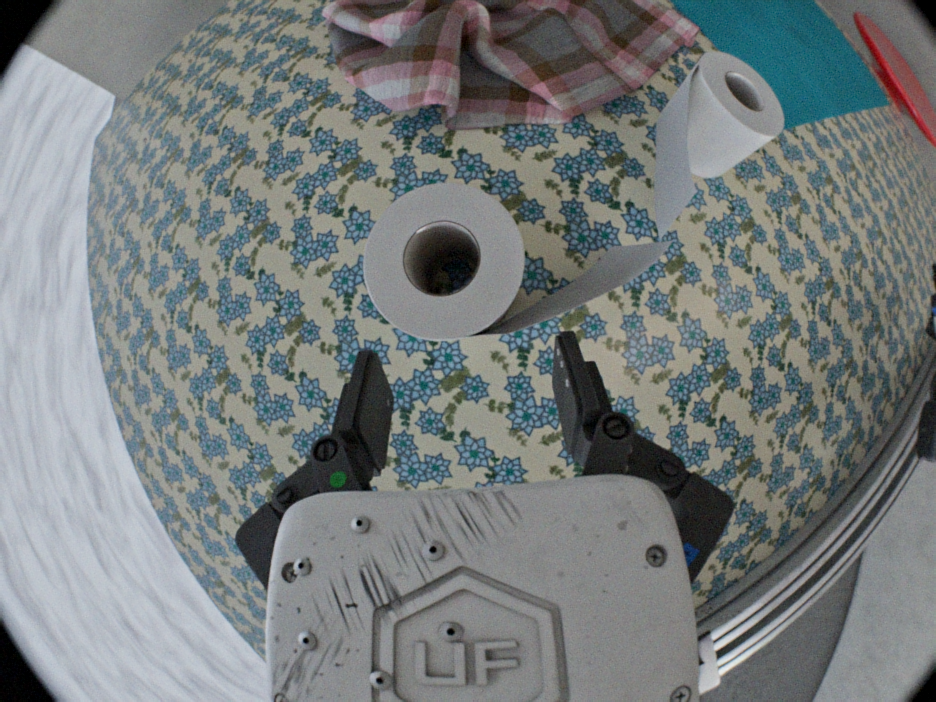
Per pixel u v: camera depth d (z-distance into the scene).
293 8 0.221
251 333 0.234
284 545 0.068
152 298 0.237
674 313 0.224
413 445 0.233
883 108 0.192
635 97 0.218
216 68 0.227
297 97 0.226
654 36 0.208
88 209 0.239
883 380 0.216
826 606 0.972
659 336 0.225
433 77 0.181
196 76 0.228
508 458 0.231
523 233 0.226
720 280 0.222
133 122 0.232
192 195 0.232
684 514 0.088
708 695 1.013
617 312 0.226
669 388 0.226
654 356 0.226
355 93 0.225
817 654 0.986
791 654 0.991
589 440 0.107
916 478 0.592
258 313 0.234
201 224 0.233
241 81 0.227
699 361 0.225
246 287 0.233
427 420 0.232
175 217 0.234
